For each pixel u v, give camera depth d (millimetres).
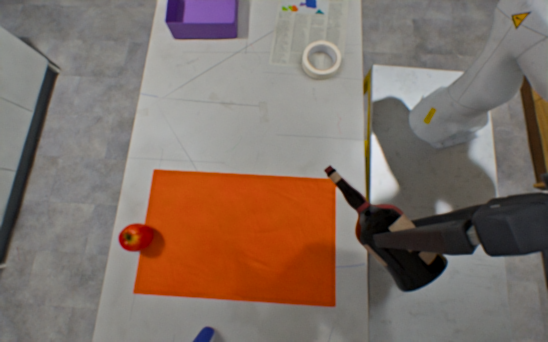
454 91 562
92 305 1357
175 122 617
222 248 549
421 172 692
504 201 192
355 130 607
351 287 529
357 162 589
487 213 164
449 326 607
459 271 635
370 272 637
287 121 614
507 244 152
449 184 684
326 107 621
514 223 151
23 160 1504
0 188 1338
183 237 555
